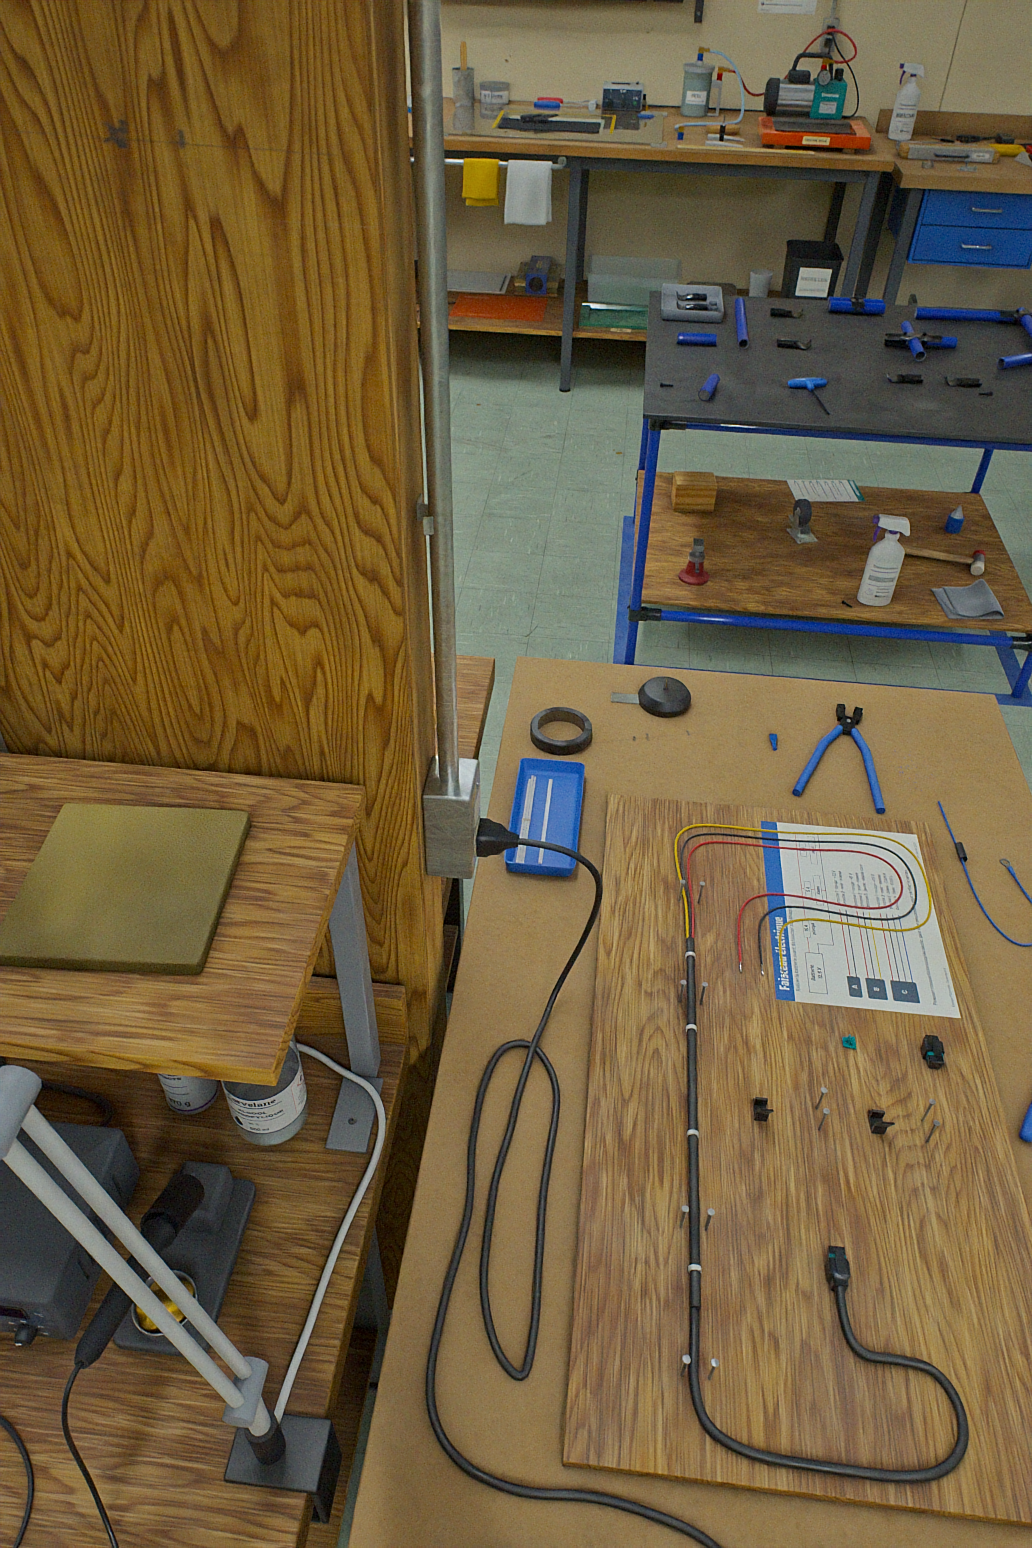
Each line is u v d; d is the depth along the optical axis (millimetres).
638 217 4511
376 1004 1046
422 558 820
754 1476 783
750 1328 861
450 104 4171
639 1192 945
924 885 1229
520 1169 971
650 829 1289
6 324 653
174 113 566
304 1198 967
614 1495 783
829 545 3040
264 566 751
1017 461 3934
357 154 569
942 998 1110
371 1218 973
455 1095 1027
